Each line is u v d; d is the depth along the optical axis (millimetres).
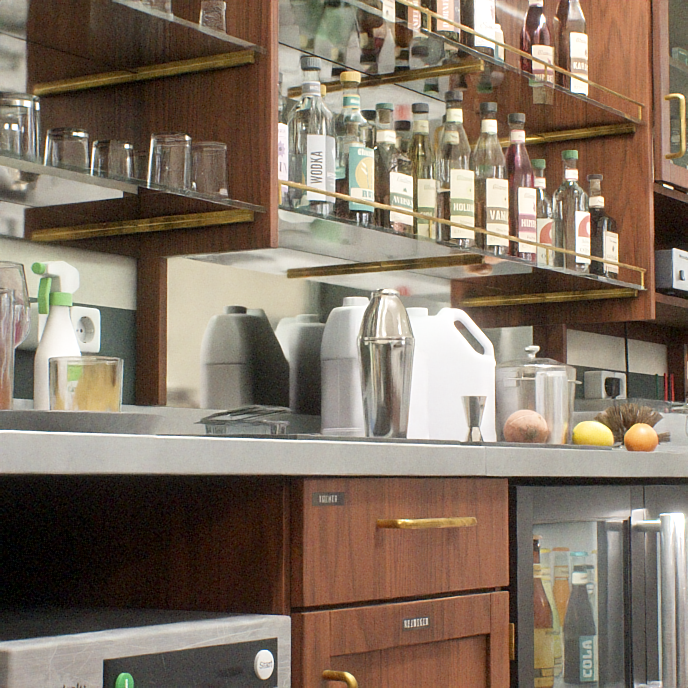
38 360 2400
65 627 1880
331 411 3041
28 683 1675
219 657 1923
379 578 2218
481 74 3485
